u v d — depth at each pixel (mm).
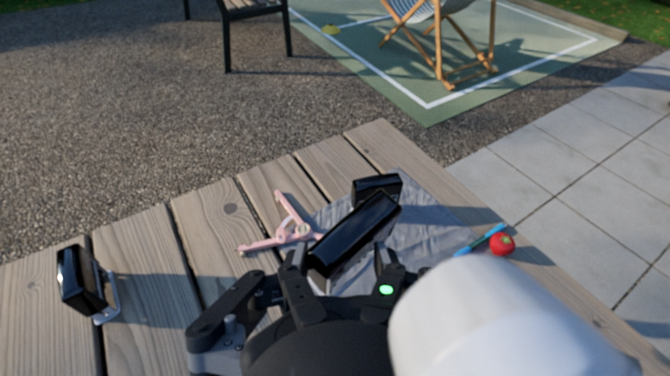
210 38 2748
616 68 2588
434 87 2268
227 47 2218
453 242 493
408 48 2704
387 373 79
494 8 2256
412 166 610
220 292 428
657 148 1873
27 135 1787
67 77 2233
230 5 2131
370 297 145
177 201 534
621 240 1410
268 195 549
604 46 2872
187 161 1680
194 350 126
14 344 376
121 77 2255
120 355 371
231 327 138
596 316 420
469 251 474
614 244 1394
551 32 3065
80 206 1453
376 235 219
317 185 580
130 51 2538
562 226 1455
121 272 443
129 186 1546
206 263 457
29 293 419
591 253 1359
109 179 1574
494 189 1604
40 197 1482
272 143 1800
